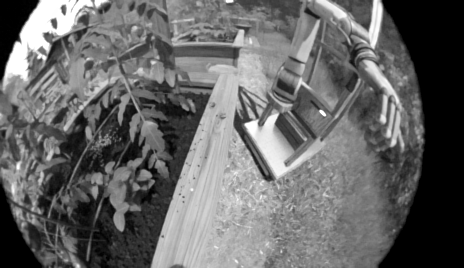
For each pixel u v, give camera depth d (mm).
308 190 781
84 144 577
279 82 536
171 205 328
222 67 1490
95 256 188
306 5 208
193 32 1470
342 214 557
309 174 865
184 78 380
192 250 242
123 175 270
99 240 233
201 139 469
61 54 2434
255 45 3493
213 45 1453
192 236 270
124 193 253
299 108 605
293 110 654
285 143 929
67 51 2488
